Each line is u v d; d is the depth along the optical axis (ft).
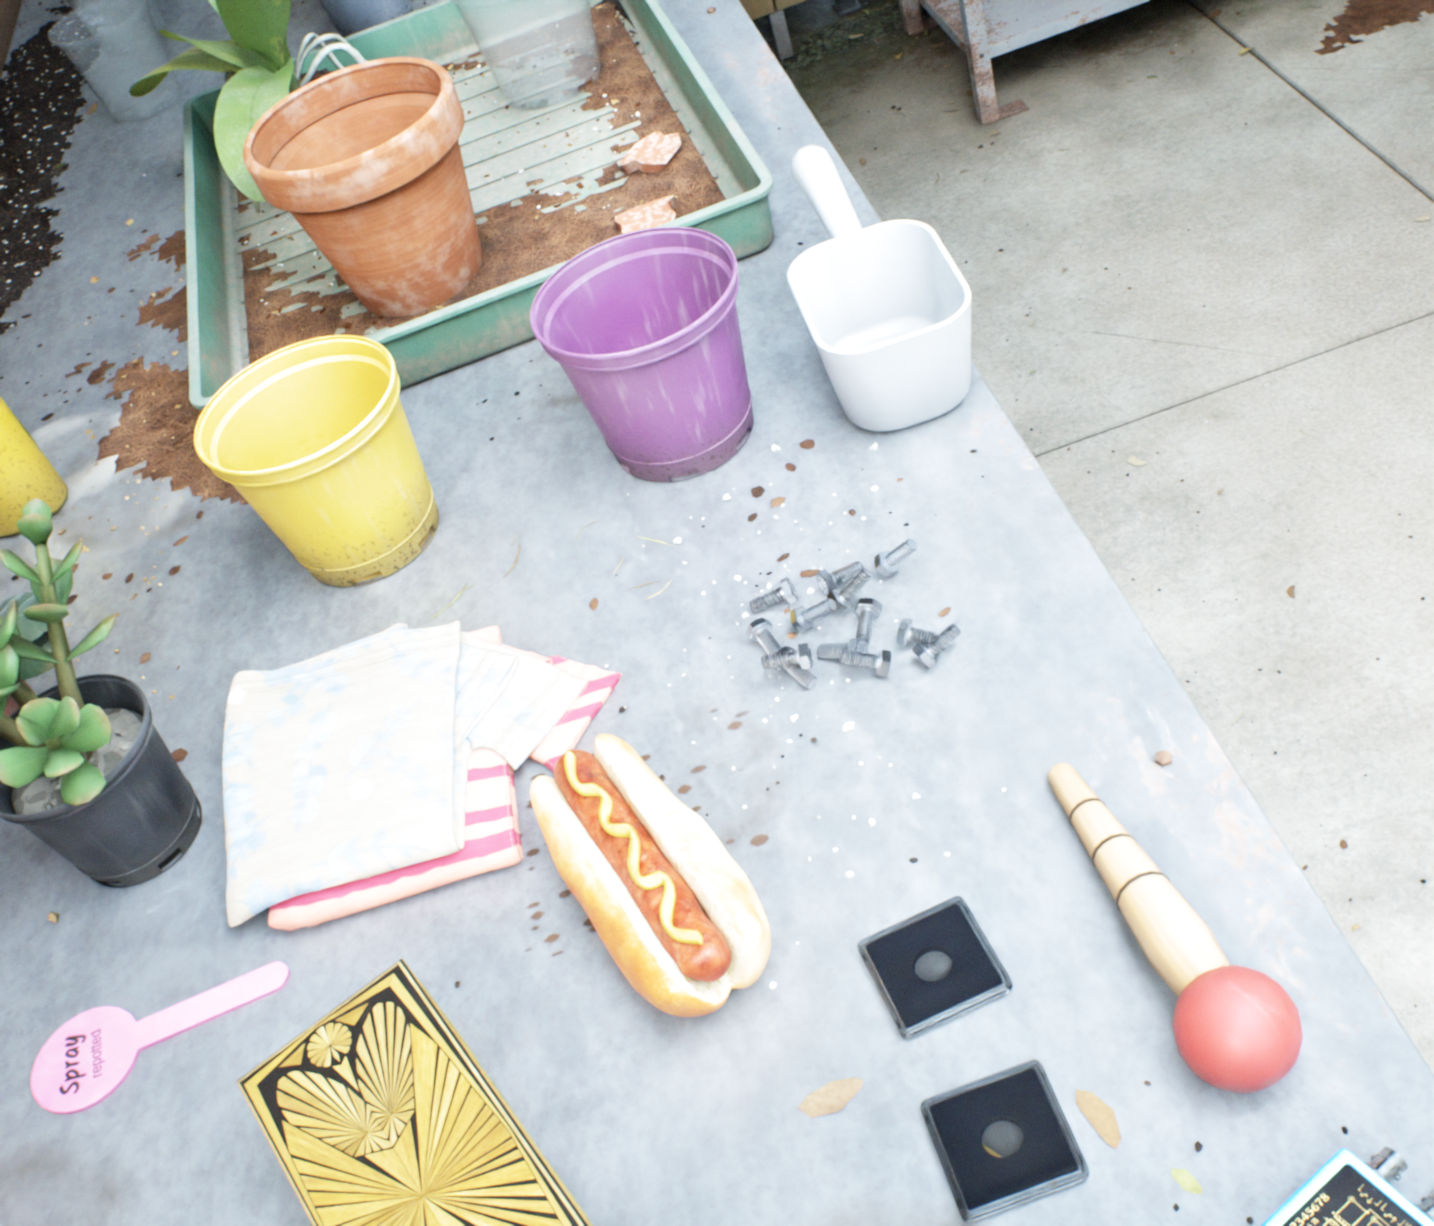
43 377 3.895
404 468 2.901
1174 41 9.126
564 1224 1.804
